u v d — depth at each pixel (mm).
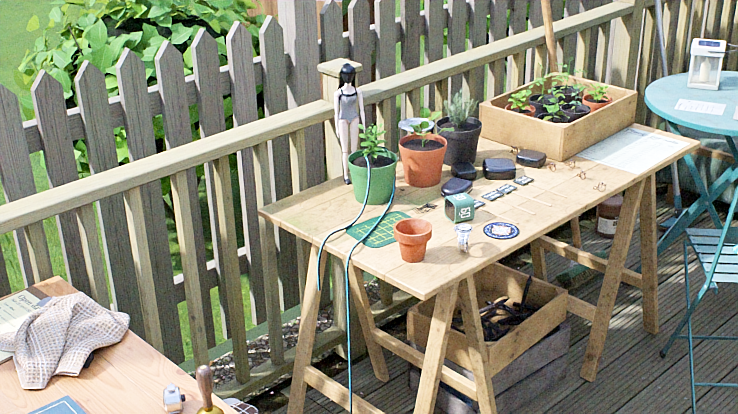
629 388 2845
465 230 2144
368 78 3112
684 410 2748
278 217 2371
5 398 1730
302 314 2588
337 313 2956
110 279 2662
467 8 3387
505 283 2936
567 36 3305
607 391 2839
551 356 2791
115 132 3171
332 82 2588
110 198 2560
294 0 2766
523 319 2789
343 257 2202
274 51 2796
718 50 3108
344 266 2650
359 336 2989
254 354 3051
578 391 2838
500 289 2961
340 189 2513
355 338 2978
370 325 2753
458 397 2758
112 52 3197
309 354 2602
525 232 2266
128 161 3287
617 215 3653
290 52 2861
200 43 2604
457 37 3364
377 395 2850
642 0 3540
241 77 2740
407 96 2851
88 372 1796
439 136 2539
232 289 2567
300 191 2626
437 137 2545
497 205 2402
